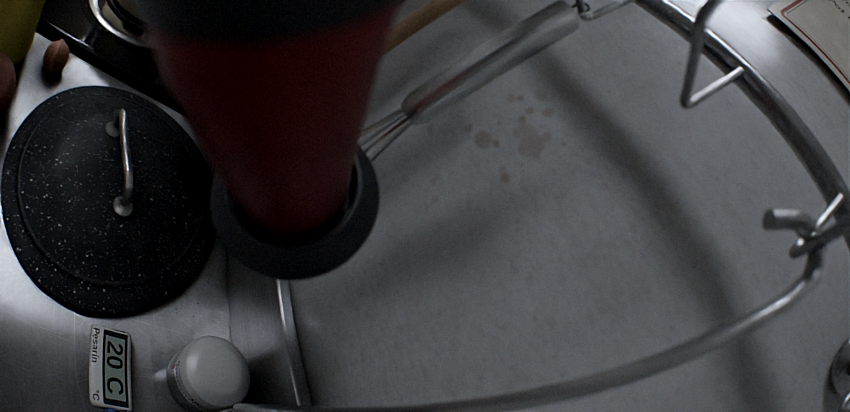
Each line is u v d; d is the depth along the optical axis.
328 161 0.067
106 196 0.169
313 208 0.088
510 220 0.176
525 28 0.125
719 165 0.124
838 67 0.072
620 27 0.175
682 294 0.119
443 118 0.225
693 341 0.064
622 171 0.152
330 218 0.112
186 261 0.241
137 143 0.216
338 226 0.111
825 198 0.060
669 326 0.118
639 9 0.171
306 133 0.050
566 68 0.187
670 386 0.107
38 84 0.113
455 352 0.166
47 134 0.119
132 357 0.155
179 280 0.226
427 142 0.225
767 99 0.078
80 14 0.163
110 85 0.216
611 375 0.071
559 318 0.146
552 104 0.185
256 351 0.228
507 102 0.202
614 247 0.143
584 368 0.132
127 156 0.174
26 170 0.095
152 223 0.210
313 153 0.058
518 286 0.162
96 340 0.124
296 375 0.201
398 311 0.193
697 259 0.119
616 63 0.170
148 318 0.187
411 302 0.190
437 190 0.207
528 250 0.165
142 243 0.195
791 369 0.073
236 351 0.204
